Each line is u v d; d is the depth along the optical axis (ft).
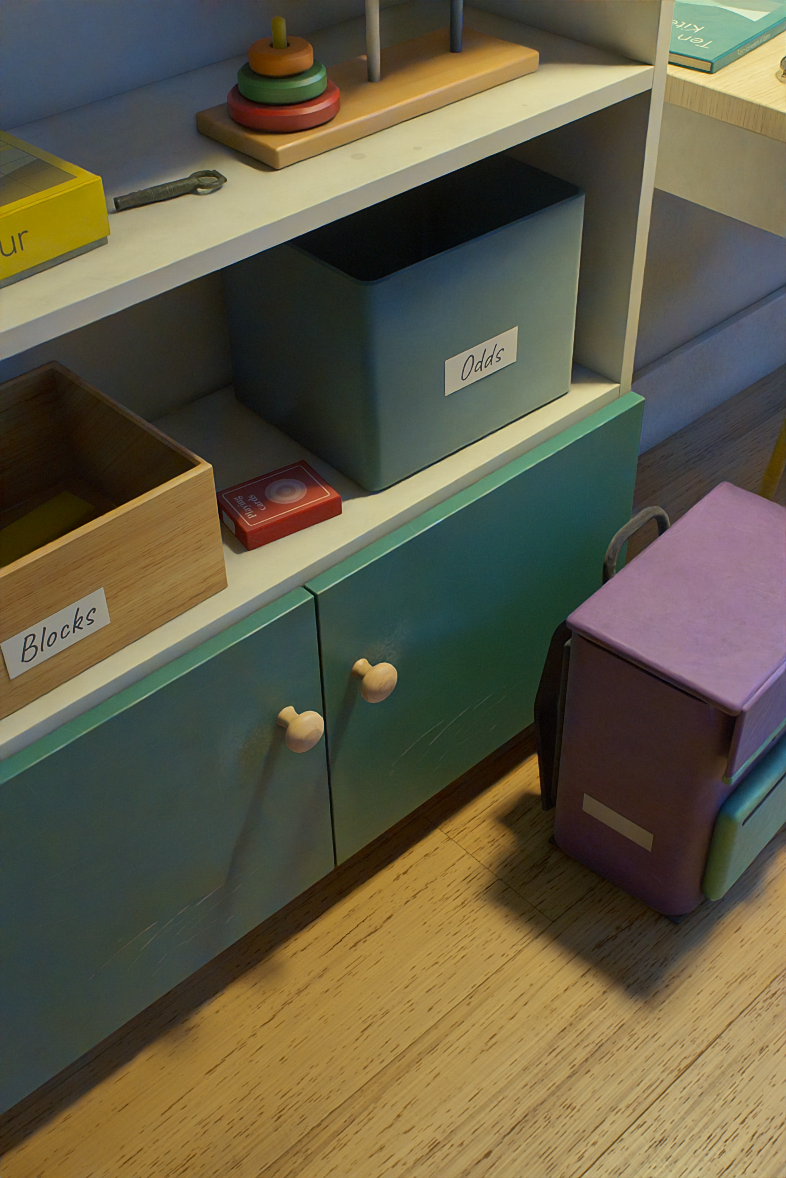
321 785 4.016
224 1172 3.812
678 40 4.147
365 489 3.824
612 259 4.000
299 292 3.607
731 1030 4.121
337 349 3.588
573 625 3.952
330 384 3.695
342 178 3.075
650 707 3.915
